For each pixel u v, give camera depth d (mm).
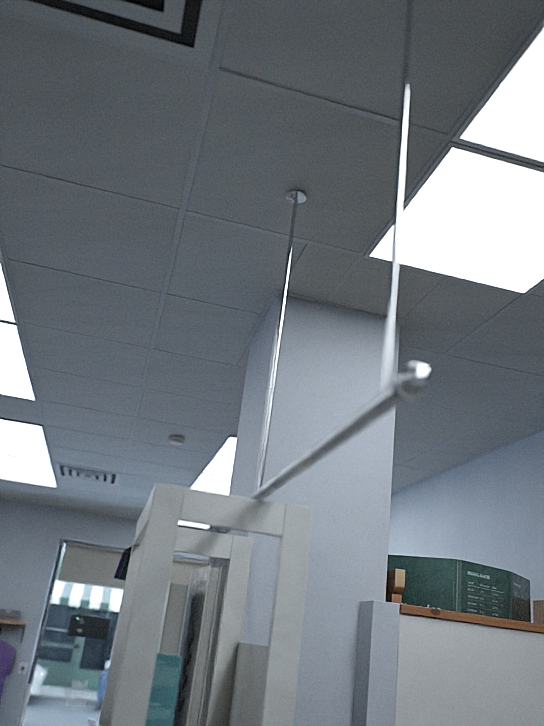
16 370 3722
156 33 1513
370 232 2131
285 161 1866
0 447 5538
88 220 2259
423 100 1608
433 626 2163
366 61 1522
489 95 1555
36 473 6384
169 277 2555
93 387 3866
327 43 1489
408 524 5044
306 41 1491
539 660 2210
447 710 2086
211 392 3709
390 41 1465
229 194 2035
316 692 2121
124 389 3834
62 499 7675
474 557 4059
